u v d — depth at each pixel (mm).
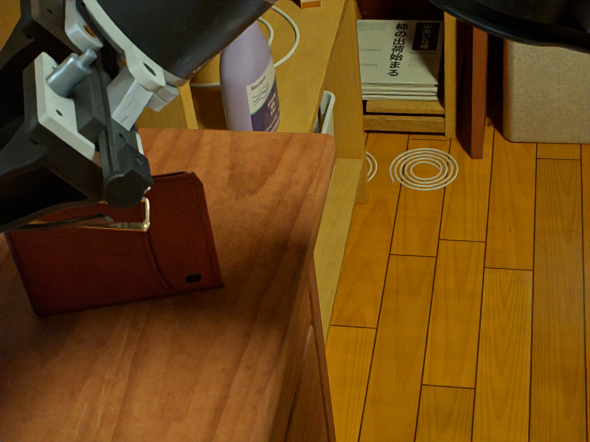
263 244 653
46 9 404
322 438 876
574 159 1850
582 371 1509
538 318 1589
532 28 397
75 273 605
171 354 594
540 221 1743
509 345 1556
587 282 1634
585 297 1612
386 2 2188
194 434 552
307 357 791
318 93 1330
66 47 408
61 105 353
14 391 585
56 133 344
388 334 1594
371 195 1830
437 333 1586
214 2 362
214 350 593
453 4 390
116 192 327
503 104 1861
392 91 1910
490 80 2045
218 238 661
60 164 351
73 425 564
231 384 574
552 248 1695
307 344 797
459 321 1600
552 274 1653
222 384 575
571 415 1455
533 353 1541
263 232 661
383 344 1580
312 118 1295
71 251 593
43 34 403
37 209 380
